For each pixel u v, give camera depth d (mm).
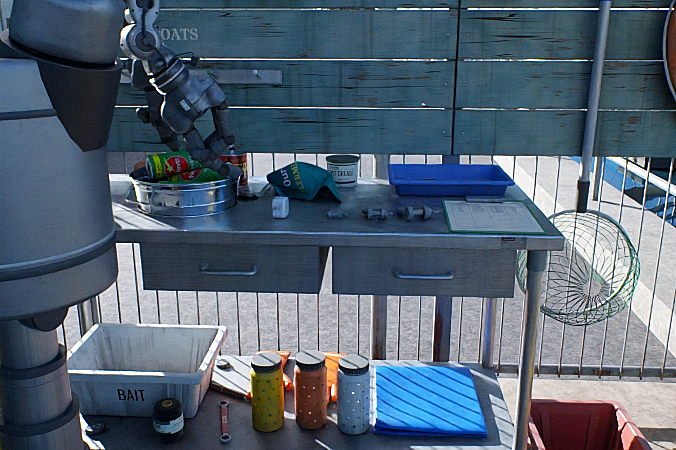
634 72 2034
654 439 2249
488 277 1608
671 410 2421
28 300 1058
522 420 1718
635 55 2021
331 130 2134
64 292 1093
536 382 2612
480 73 2059
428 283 1621
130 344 2182
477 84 2069
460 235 1554
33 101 997
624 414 2038
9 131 985
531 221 1639
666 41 1950
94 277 1143
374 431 1890
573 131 2096
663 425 2329
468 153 2133
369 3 2019
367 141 2138
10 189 1005
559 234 1553
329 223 1639
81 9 982
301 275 1632
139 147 2184
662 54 2016
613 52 2022
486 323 2215
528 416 1719
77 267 1106
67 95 1022
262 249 1618
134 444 1835
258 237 1581
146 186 1660
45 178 1033
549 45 2026
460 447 1824
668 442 2233
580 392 2540
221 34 2067
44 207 1041
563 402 2105
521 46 2031
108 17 1013
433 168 2103
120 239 1601
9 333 1183
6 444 1235
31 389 1208
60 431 1250
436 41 2039
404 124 2116
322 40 2056
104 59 1048
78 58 1013
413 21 2026
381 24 2033
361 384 1834
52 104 1020
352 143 2143
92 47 1019
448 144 2127
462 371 2180
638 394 2527
